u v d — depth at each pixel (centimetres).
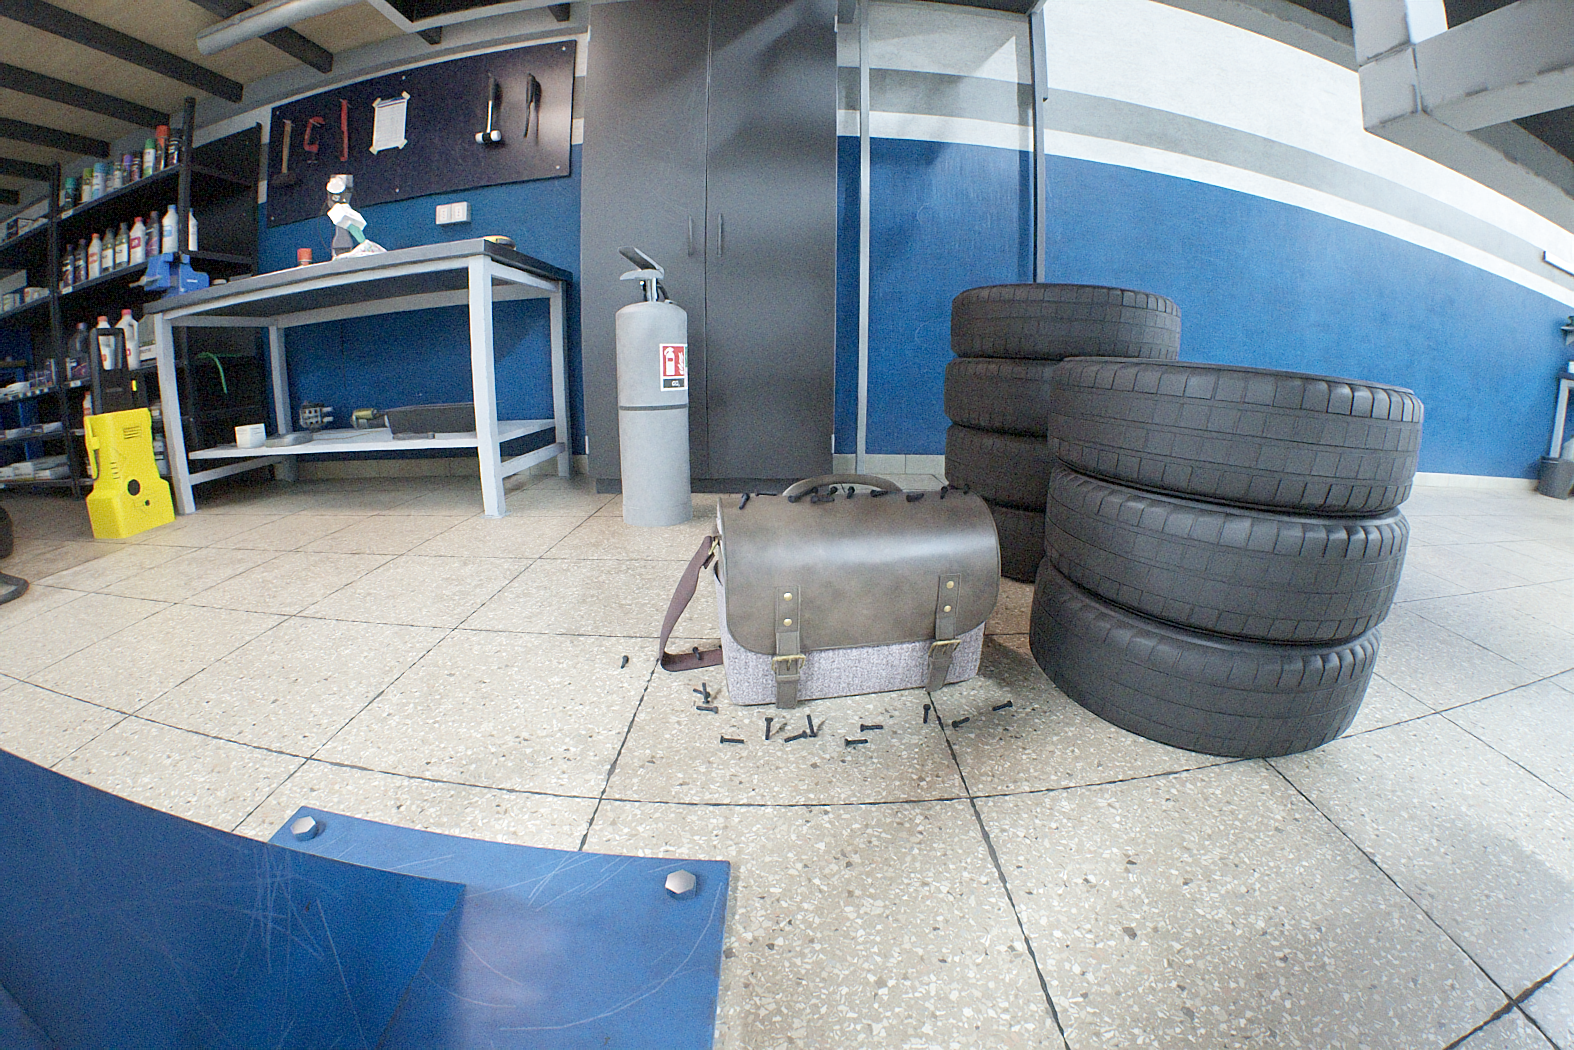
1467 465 251.8
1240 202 217.3
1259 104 204.7
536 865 46.1
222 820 43.8
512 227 215.9
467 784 57.5
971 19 198.3
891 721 73.7
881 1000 36.1
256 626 88.4
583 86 202.2
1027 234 222.0
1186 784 57.1
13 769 10.3
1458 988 24.6
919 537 74.0
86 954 11.0
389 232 213.0
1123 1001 33.4
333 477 237.4
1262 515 54.8
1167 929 39.1
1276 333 232.6
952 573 74.0
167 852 16.5
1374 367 236.7
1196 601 59.3
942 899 45.6
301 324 213.2
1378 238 219.6
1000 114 209.2
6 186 164.0
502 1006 32.0
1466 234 216.6
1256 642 58.0
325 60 179.5
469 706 72.7
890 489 84.3
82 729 49.7
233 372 221.8
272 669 74.9
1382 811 46.1
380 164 203.3
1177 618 61.3
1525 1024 19.0
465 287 209.4
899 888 47.1
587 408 191.6
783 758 66.2
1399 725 60.0
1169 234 221.7
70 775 41.4
